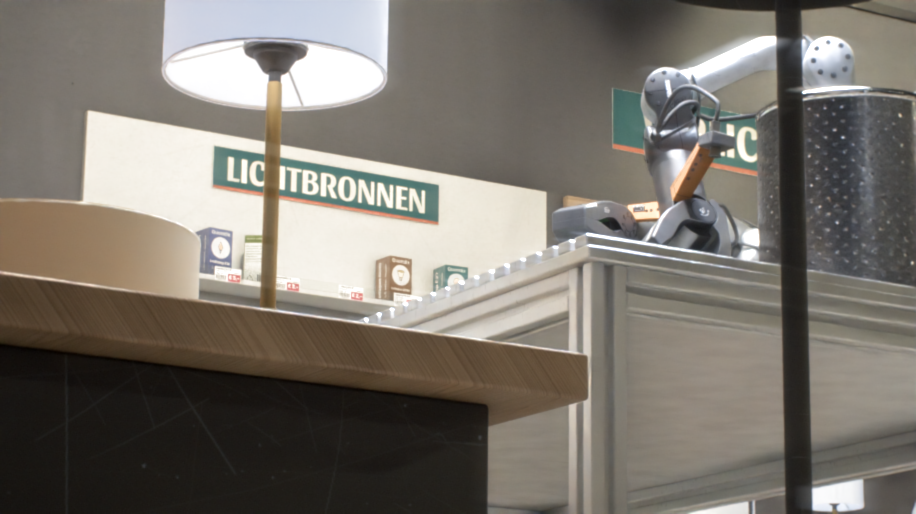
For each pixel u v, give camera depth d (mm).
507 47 6118
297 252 5667
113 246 2372
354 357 1928
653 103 3326
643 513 3839
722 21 6501
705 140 3173
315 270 5682
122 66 5548
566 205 6095
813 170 2956
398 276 5698
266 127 2184
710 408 3171
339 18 2129
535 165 6091
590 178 6171
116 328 1827
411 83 5947
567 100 6182
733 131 6441
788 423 1274
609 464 2384
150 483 1882
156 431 1893
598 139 6209
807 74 3351
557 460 3590
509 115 6080
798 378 1278
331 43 2119
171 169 5540
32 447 1838
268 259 2152
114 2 5570
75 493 1848
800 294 1289
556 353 2029
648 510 3828
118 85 5533
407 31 5971
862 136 2948
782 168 1308
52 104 5439
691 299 2477
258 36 2104
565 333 2740
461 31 6055
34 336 1818
